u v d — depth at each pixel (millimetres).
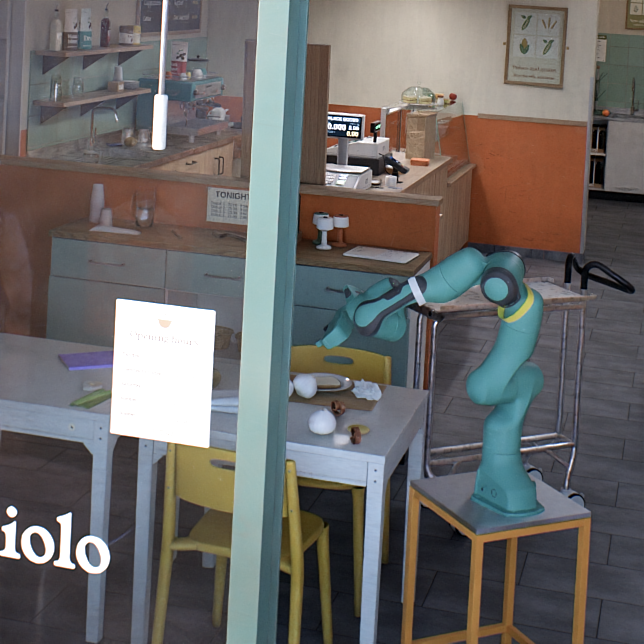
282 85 2055
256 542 2081
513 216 10817
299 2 2102
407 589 3951
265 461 2075
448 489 3903
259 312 2073
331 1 11192
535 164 10760
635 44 14420
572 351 8037
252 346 2077
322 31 11218
